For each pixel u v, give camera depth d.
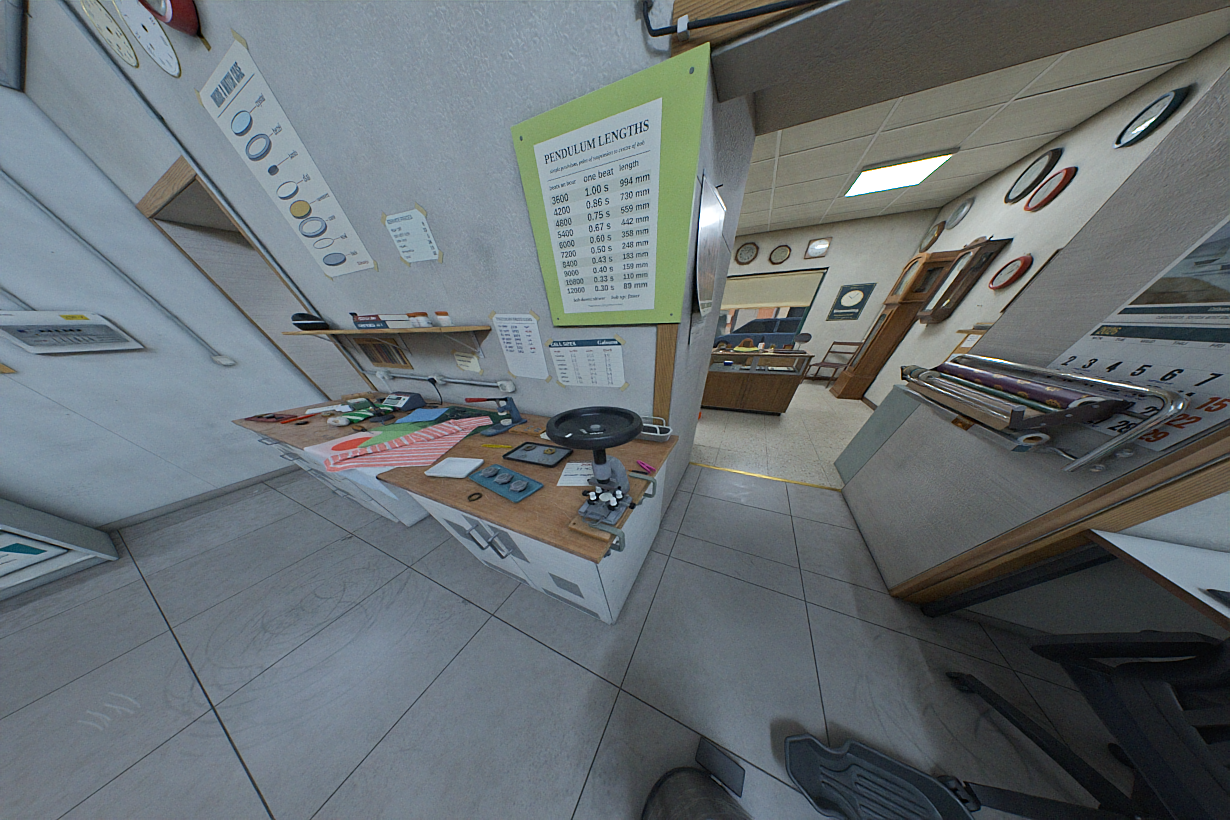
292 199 0.913
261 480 1.980
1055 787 0.620
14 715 0.792
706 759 0.654
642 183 0.516
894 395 1.493
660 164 0.489
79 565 1.270
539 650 0.910
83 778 0.675
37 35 0.879
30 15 0.836
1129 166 1.355
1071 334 0.717
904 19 0.358
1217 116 0.574
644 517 0.933
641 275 0.625
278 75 0.663
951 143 1.824
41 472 1.325
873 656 0.867
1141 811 0.525
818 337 4.156
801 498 1.626
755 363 2.666
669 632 0.951
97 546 1.328
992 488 0.798
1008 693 0.774
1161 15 0.558
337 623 1.013
